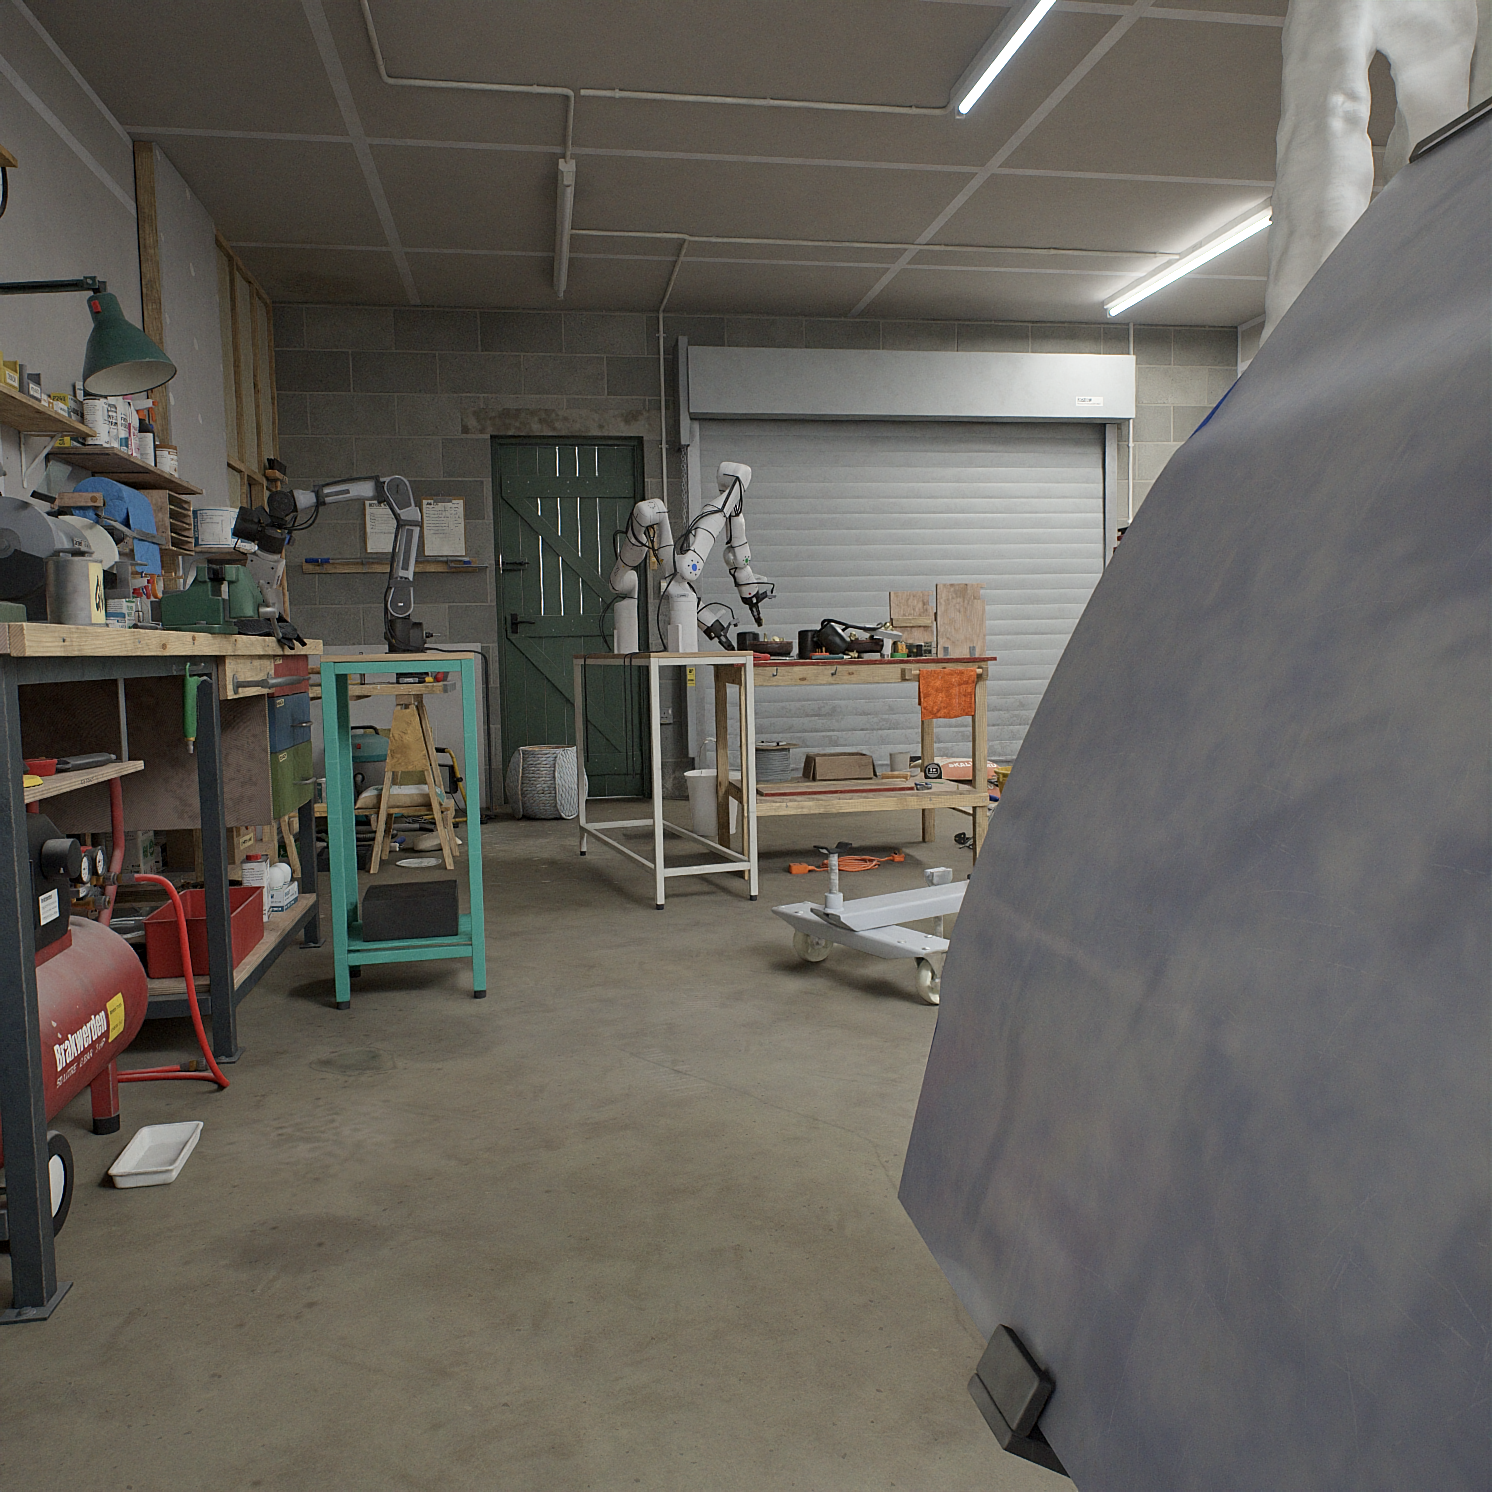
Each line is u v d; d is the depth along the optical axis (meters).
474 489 6.540
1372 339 0.561
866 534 6.889
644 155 4.548
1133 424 7.157
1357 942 0.363
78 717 2.916
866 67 3.895
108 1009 2.046
